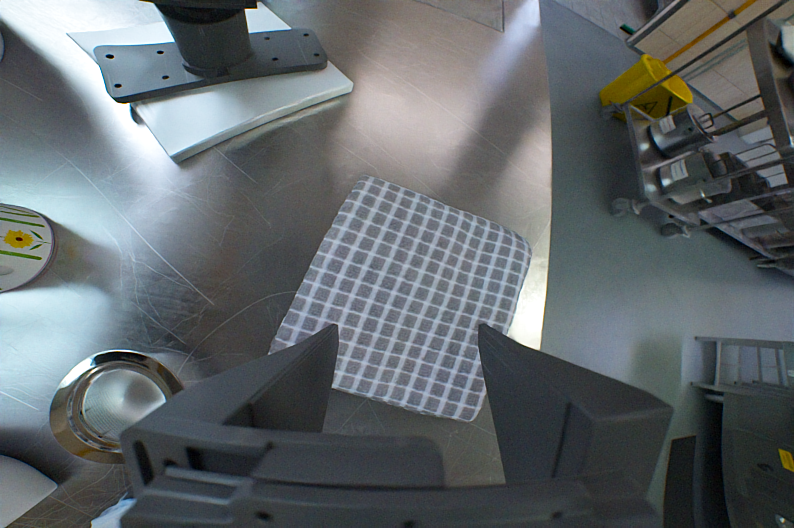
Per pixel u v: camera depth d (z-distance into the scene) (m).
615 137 1.773
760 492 1.261
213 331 0.210
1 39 0.193
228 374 0.071
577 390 0.063
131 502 0.160
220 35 0.179
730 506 1.331
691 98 1.534
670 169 1.358
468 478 0.244
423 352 0.193
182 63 0.202
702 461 1.541
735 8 1.864
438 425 0.246
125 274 0.196
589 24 2.143
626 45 2.276
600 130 1.733
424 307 0.193
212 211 0.224
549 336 1.304
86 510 0.159
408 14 0.331
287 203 0.243
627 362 1.433
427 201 0.209
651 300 1.574
